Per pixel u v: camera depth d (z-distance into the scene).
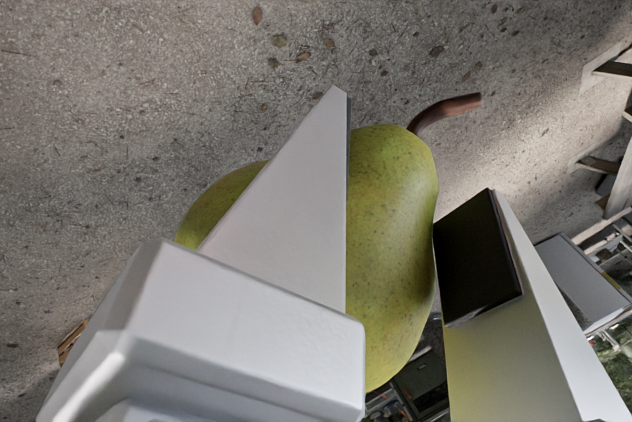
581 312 3.733
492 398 0.081
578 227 4.336
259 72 1.434
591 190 3.675
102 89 1.253
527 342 0.080
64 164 1.383
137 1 1.118
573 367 0.075
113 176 1.499
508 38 1.817
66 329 2.039
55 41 1.107
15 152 1.284
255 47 1.360
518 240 0.096
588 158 3.045
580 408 0.068
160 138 1.464
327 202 0.063
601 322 3.880
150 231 1.782
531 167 2.841
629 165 2.319
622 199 2.735
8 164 1.302
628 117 2.069
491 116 2.193
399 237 0.096
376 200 0.096
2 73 1.110
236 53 1.348
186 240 0.099
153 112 1.380
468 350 0.091
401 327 0.095
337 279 0.054
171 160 1.554
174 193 1.680
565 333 0.081
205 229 0.096
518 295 0.086
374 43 1.543
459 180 2.560
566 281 3.885
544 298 0.085
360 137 0.104
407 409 4.811
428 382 4.843
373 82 1.683
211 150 1.598
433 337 4.376
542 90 2.218
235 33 1.297
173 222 1.800
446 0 1.533
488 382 0.083
